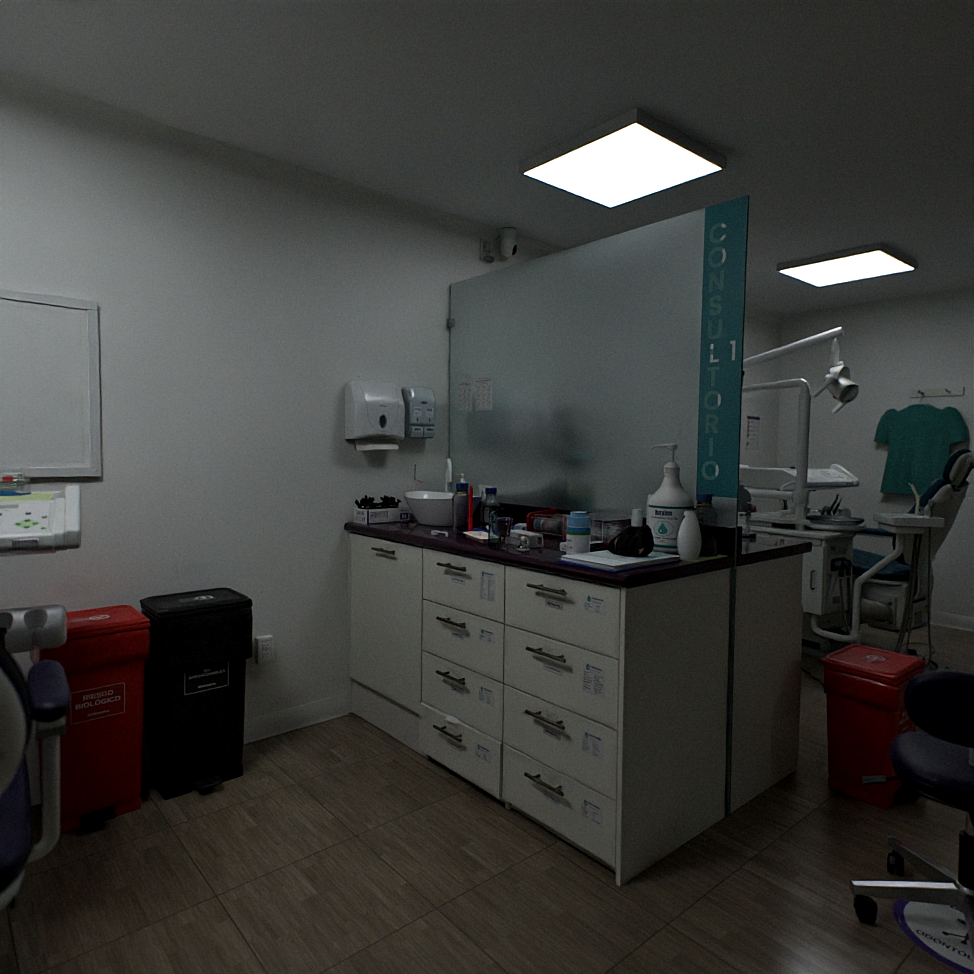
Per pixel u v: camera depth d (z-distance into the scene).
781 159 2.752
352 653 3.175
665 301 2.503
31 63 2.149
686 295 2.435
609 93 2.255
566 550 2.248
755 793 2.505
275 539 2.948
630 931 1.802
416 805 2.408
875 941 1.790
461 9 1.839
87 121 2.419
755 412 5.675
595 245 2.752
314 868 2.050
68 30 1.974
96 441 2.465
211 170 2.705
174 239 2.626
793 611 2.648
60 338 2.387
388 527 2.994
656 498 2.337
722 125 2.469
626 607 1.943
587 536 2.219
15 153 2.294
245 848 2.149
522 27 1.912
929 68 2.114
